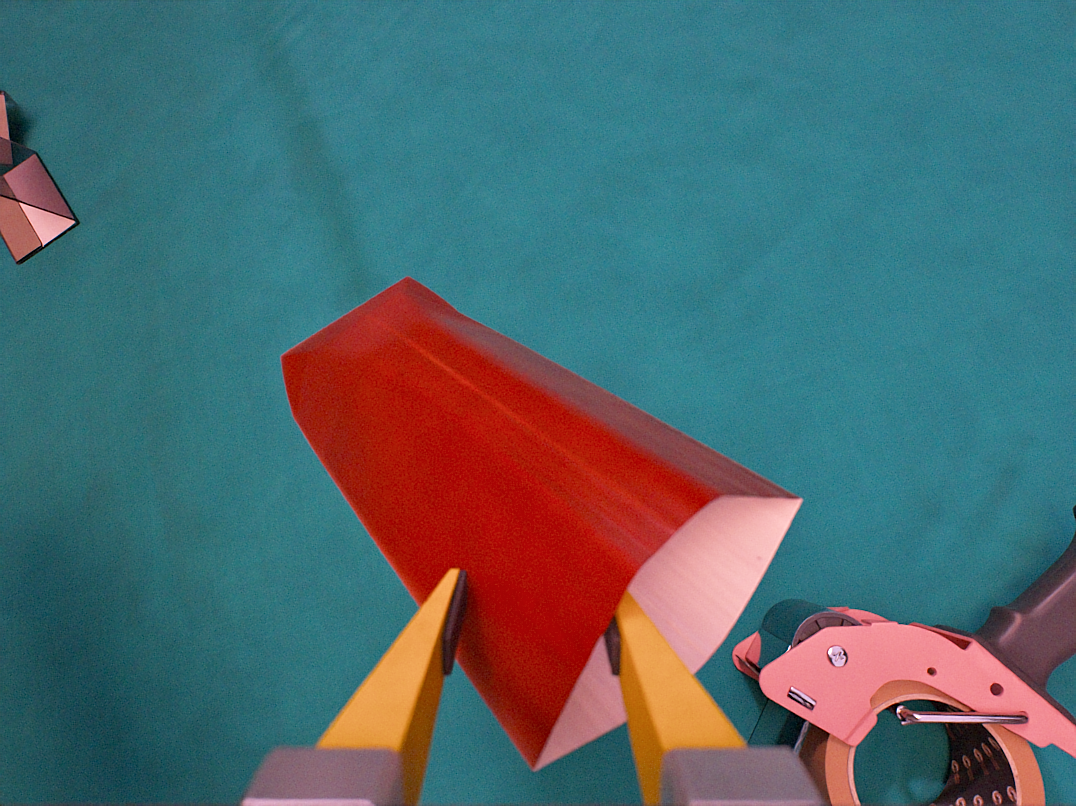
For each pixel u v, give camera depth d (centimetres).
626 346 40.0
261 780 7.4
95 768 36.5
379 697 9.6
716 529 17.4
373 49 48.2
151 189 46.9
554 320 41.0
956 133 41.6
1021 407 36.7
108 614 38.8
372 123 46.4
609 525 13.1
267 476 40.1
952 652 28.2
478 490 16.2
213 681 37.2
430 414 18.8
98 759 36.6
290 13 50.0
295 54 48.9
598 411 17.1
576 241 42.3
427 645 11.3
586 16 47.1
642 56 45.6
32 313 45.1
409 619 37.0
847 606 34.8
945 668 28.1
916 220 40.3
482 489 16.1
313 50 48.8
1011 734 27.7
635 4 46.9
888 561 35.2
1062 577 30.4
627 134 44.1
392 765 7.8
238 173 46.5
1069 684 32.8
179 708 36.9
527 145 44.6
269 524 39.3
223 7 50.9
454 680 35.8
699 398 38.7
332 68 48.1
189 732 36.5
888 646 28.6
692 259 41.1
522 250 42.5
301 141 46.7
